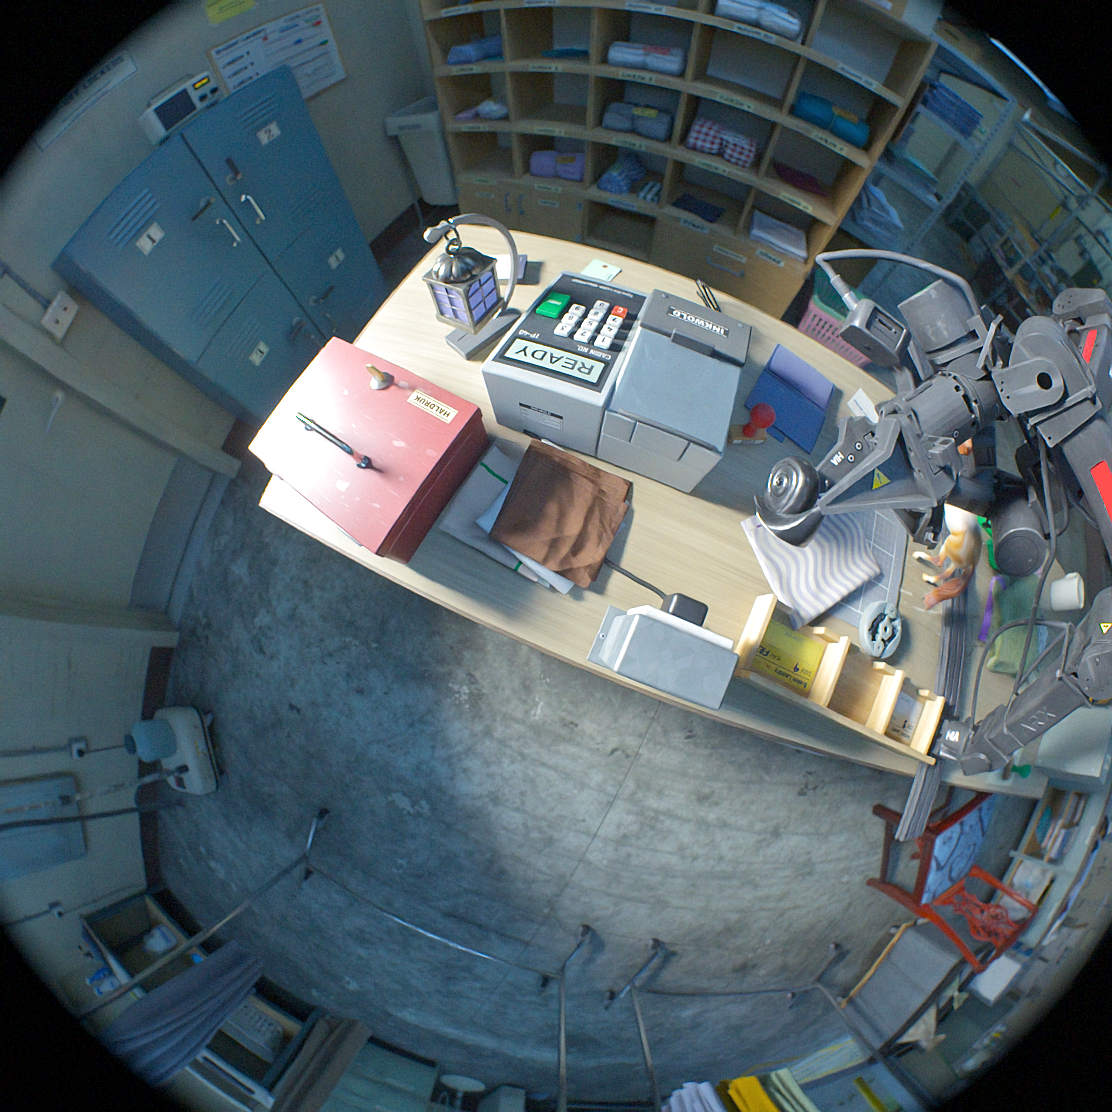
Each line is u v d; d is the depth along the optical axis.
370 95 0.788
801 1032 0.780
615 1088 0.744
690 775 1.219
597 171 1.193
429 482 0.373
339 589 1.348
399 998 0.961
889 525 0.434
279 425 0.379
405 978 1.001
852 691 0.392
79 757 0.603
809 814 1.164
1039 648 0.333
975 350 0.139
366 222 1.396
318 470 0.367
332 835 1.161
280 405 0.384
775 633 0.407
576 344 0.365
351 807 1.190
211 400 1.142
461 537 0.417
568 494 0.424
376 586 1.350
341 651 1.306
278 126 0.434
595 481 0.438
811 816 1.161
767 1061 0.714
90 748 0.700
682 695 0.283
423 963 1.032
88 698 0.732
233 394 0.919
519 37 0.545
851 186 0.708
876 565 0.418
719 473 0.450
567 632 0.418
